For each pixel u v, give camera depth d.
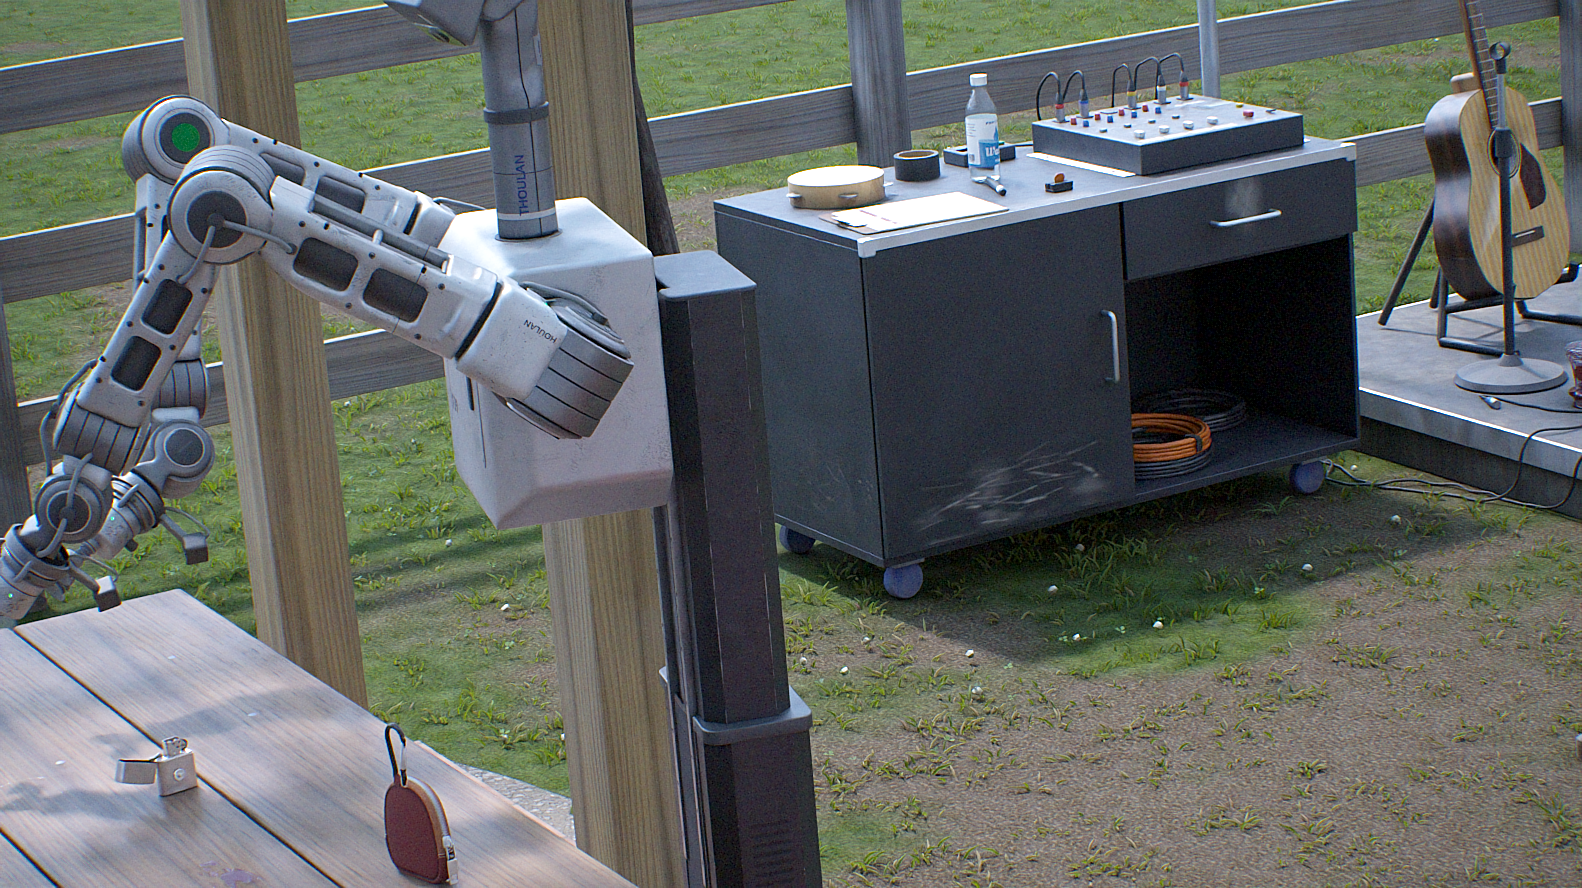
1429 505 7.233
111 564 7.599
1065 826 5.677
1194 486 7.136
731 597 3.529
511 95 3.415
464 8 3.348
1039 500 6.919
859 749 6.107
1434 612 6.564
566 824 5.860
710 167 8.030
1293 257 7.397
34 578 3.287
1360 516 7.198
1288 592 6.754
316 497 5.860
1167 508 7.367
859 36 8.090
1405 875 5.356
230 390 5.862
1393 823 5.566
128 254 7.355
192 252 3.176
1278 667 6.339
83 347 9.732
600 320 3.259
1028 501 6.906
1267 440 7.376
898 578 6.888
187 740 3.432
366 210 3.645
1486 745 5.865
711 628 3.537
